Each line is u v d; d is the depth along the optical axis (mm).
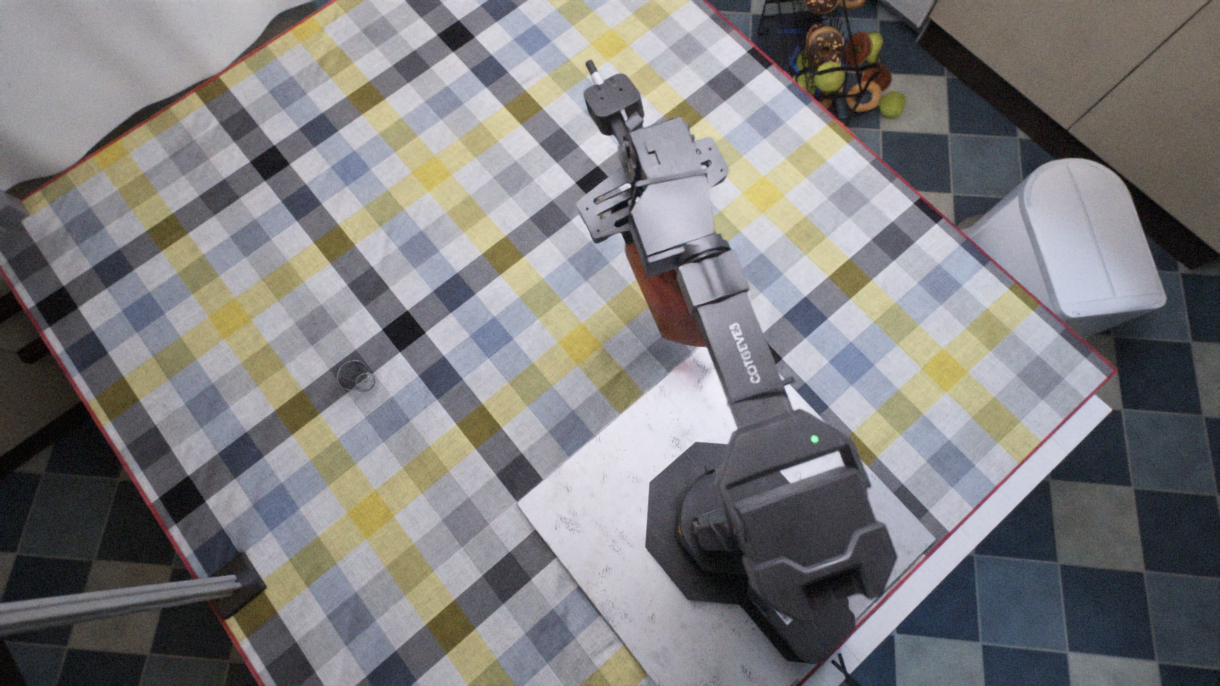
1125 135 1678
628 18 1129
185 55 1060
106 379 967
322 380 960
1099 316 1404
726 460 466
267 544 897
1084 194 1453
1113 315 1410
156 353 977
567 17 1133
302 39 1130
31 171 1047
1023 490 901
